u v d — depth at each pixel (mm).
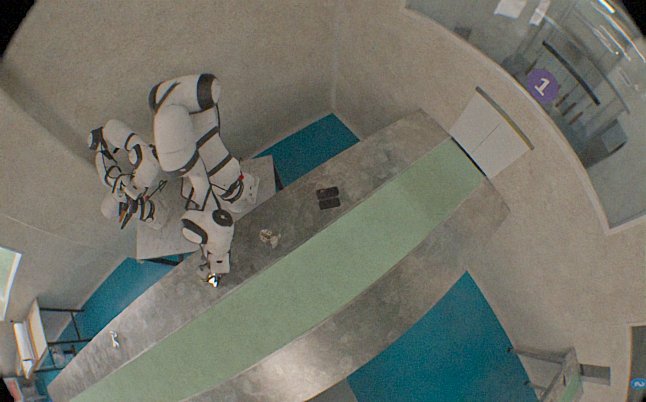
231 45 911
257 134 1730
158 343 714
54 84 283
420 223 923
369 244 892
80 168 605
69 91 386
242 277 840
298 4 885
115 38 414
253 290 823
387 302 822
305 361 742
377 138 1058
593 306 515
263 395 683
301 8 922
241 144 1700
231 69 1057
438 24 684
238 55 1000
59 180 512
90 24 252
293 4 870
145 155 596
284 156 1895
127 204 655
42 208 463
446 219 933
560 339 804
